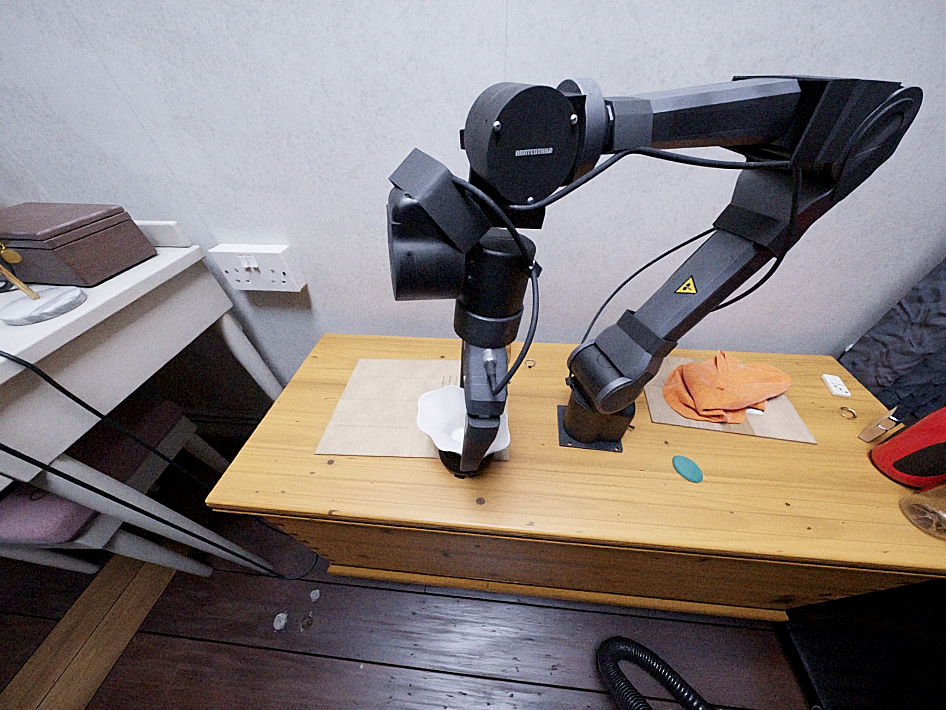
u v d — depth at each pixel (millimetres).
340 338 662
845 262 517
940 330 447
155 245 566
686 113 189
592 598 684
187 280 567
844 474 427
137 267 512
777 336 633
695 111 189
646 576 554
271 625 754
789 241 257
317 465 452
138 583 820
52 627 757
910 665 469
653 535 377
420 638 733
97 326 444
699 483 423
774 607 645
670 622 745
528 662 700
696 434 478
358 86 412
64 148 499
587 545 395
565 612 763
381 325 709
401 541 534
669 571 518
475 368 254
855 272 527
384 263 596
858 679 535
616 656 640
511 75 391
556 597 701
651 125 185
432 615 763
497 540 479
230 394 969
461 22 362
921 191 437
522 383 560
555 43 368
